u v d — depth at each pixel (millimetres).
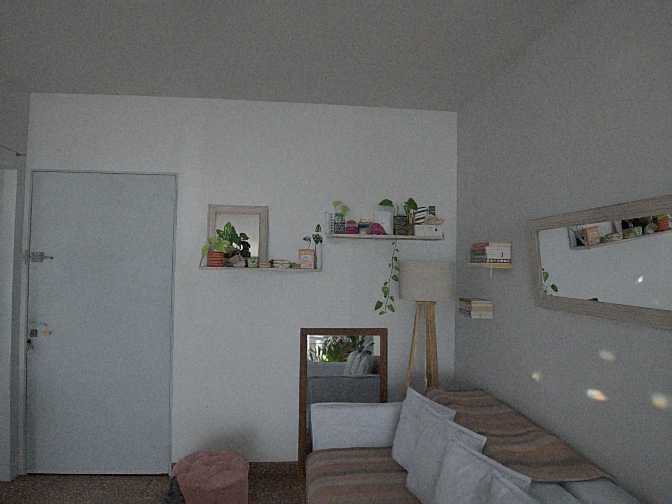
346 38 2044
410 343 2937
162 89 2694
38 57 2242
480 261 2243
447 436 1673
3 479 2566
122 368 2746
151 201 2791
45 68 2379
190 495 1938
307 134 2904
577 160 1684
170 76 2498
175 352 2783
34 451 2676
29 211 2710
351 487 1862
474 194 2691
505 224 2278
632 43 1390
